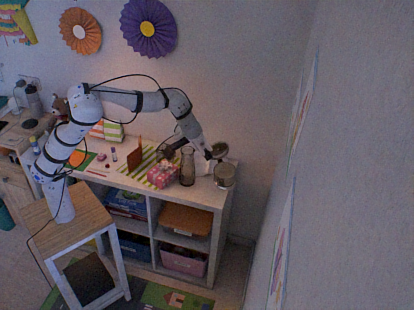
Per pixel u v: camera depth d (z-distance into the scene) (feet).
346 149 0.921
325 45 2.068
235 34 4.442
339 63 1.368
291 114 4.280
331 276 0.778
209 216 5.811
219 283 6.630
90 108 2.963
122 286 5.824
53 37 5.255
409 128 0.516
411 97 0.530
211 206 4.903
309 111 2.158
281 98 4.856
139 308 6.123
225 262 7.001
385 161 0.597
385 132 0.630
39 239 4.288
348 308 0.604
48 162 3.632
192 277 6.559
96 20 4.798
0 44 5.638
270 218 3.770
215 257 5.733
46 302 6.041
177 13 4.473
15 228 7.287
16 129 5.854
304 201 1.484
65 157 3.596
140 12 4.531
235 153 5.767
